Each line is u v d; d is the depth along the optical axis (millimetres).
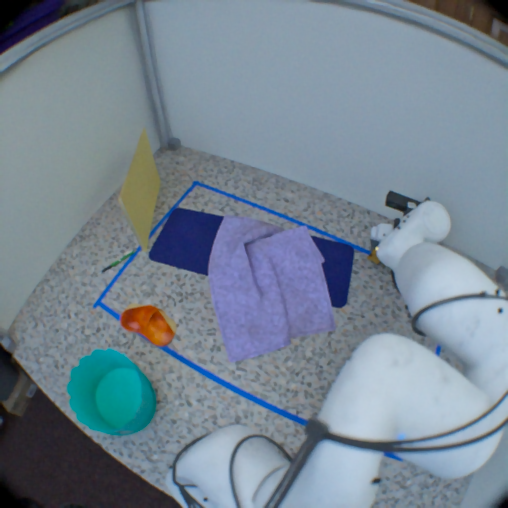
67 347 719
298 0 527
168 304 796
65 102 659
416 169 757
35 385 1395
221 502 236
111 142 907
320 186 996
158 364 709
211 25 673
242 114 905
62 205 823
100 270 853
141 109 958
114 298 804
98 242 909
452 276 234
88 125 782
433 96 569
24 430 1247
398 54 533
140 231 840
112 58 720
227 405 658
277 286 796
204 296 809
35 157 652
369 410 166
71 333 742
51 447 1224
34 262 785
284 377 694
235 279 824
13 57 399
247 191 1009
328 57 629
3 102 469
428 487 508
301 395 670
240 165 1080
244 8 596
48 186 741
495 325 218
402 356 187
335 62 632
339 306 785
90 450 1256
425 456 173
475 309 223
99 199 972
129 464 564
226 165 1081
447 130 615
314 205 974
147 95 948
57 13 715
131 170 762
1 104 466
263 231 872
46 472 1123
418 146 700
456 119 578
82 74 658
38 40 438
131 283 830
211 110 945
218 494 239
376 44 541
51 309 779
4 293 692
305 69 687
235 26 653
